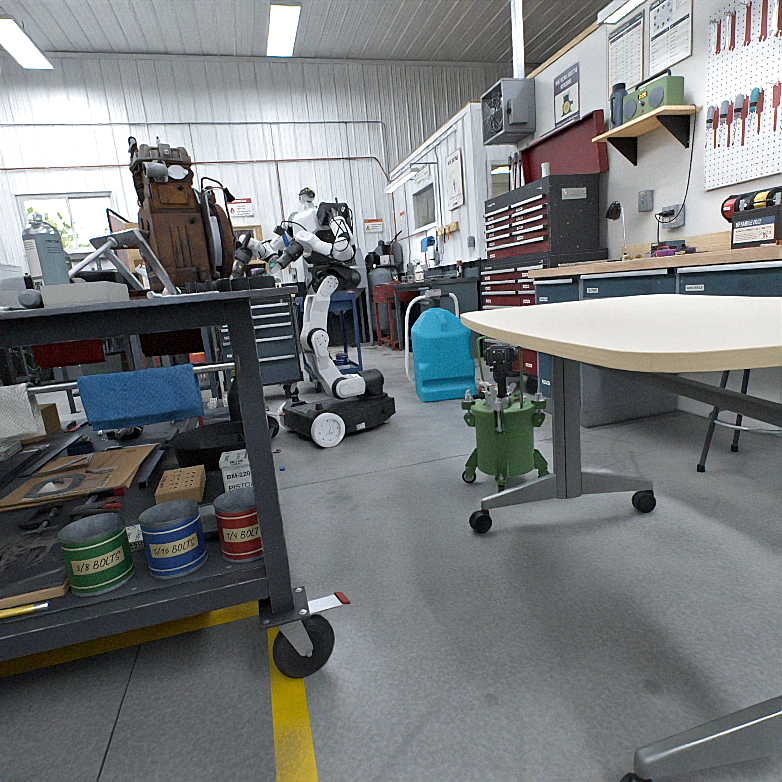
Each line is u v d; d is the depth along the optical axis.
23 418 0.868
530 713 1.041
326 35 6.937
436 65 8.044
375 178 8.105
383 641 1.292
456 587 1.491
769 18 2.202
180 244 1.595
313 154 7.789
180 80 7.141
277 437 3.256
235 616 1.451
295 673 1.164
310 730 1.049
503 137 4.077
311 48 7.269
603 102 3.249
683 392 1.066
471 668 1.176
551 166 3.802
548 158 3.812
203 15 6.184
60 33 6.287
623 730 0.984
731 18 2.361
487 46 7.724
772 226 2.030
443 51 7.755
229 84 7.316
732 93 2.407
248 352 1.011
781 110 2.208
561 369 1.698
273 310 4.221
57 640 1.005
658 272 2.133
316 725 1.060
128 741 1.064
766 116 2.272
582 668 1.145
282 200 7.777
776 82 2.210
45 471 1.893
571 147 3.541
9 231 6.895
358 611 1.422
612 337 0.796
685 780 0.879
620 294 2.408
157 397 0.919
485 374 4.719
